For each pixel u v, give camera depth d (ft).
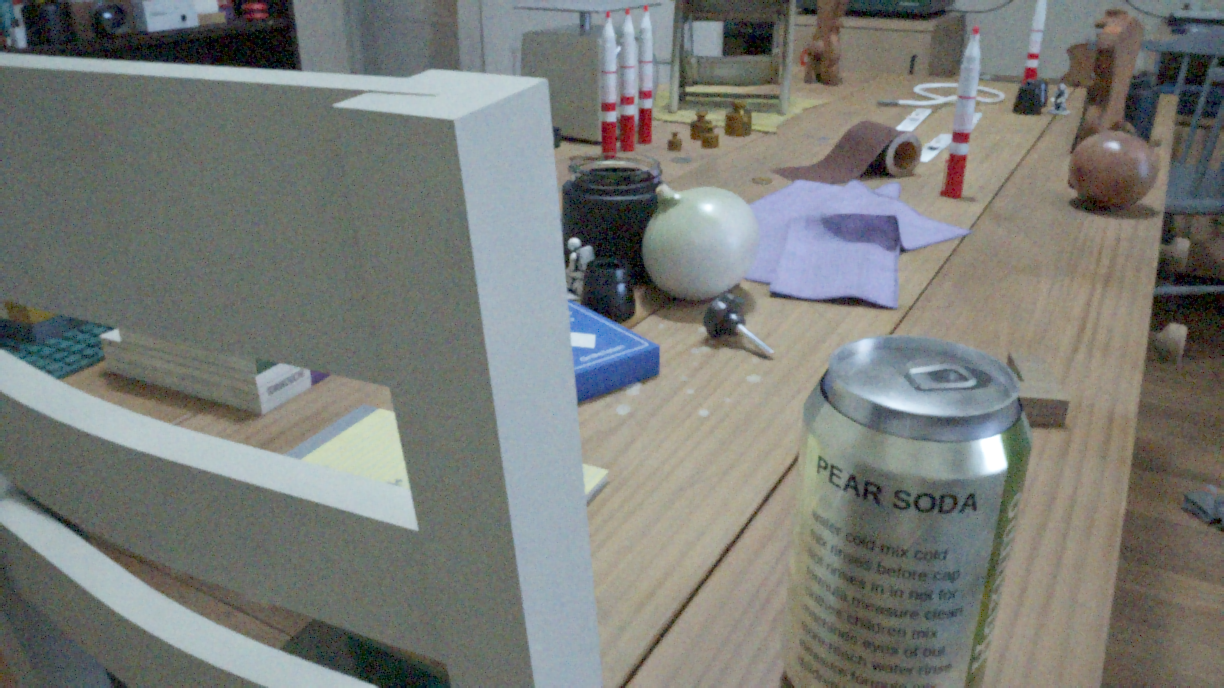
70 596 1.462
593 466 1.513
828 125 4.019
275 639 4.614
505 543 0.798
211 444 1.082
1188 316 8.326
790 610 1.010
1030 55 4.629
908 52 8.868
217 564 1.089
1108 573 1.255
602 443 1.580
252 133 0.756
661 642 1.143
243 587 1.085
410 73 14.158
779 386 1.770
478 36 10.691
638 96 3.630
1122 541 5.307
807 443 0.920
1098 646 1.128
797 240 2.484
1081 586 1.231
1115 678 4.341
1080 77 8.417
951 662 0.922
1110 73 2.870
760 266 2.371
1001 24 9.861
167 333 0.893
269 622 4.726
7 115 0.873
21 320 1.909
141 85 0.787
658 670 1.098
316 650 2.440
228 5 6.999
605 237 2.202
